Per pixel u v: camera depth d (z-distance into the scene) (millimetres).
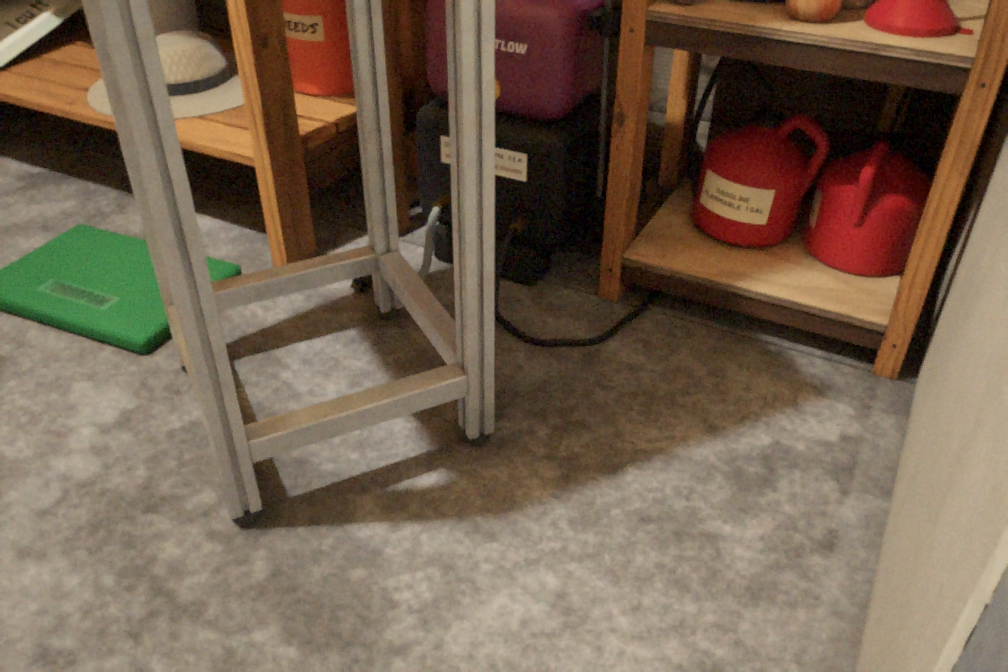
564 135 1467
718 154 1498
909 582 763
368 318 1541
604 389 1386
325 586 1076
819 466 1249
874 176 1360
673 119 1662
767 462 1255
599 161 1565
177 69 1736
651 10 1274
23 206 1872
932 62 1143
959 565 557
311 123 1666
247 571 1093
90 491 1202
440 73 1501
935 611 591
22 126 2220
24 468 1237
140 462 1248
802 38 1198
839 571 1098
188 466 1242
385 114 1320
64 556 1111
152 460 1252
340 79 1764
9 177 1985
